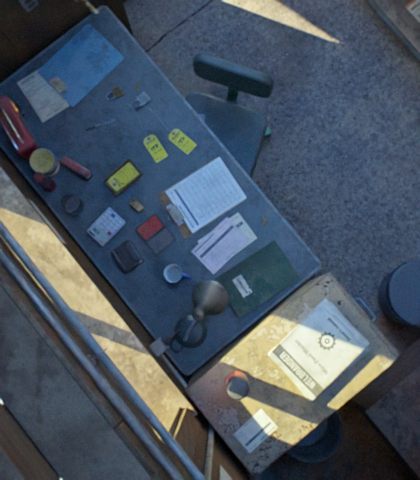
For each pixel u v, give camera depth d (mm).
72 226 3190
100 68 3258
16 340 1463
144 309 3149
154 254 3173
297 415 2538
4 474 1132
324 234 3928
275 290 3128
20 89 3255
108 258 3174
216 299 2909
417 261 3563
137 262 3102
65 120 3238
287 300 2975
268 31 4047
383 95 4003
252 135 3518
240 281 3133
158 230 3177
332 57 4028
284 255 3143
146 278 3163
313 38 4040
